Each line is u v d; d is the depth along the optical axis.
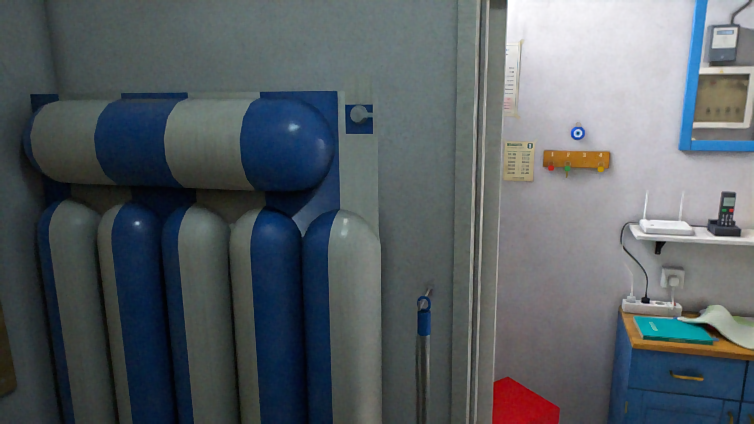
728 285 2.271
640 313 2.312
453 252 1.047
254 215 0.997
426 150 1.013
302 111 0.931
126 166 1.001
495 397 2.248
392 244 1.076
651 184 2.256
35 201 1.152
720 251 2.248
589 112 2.252
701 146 2.156
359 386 0.994
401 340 1.121
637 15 2.124
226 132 0.931
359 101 0.938
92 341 1.145
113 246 1.052
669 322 2.188
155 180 1.016
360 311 0.966
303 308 1.017
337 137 0.962
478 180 1.056
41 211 1.168
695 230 2.191
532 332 2.540
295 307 1.020
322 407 1.008
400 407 1.159
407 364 1.130
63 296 1.111
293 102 0.946
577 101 2.254
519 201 2.412
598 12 2.157
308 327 0.997
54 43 1.167
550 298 2.480
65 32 1.153
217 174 0.961
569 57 2.222
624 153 2.254
